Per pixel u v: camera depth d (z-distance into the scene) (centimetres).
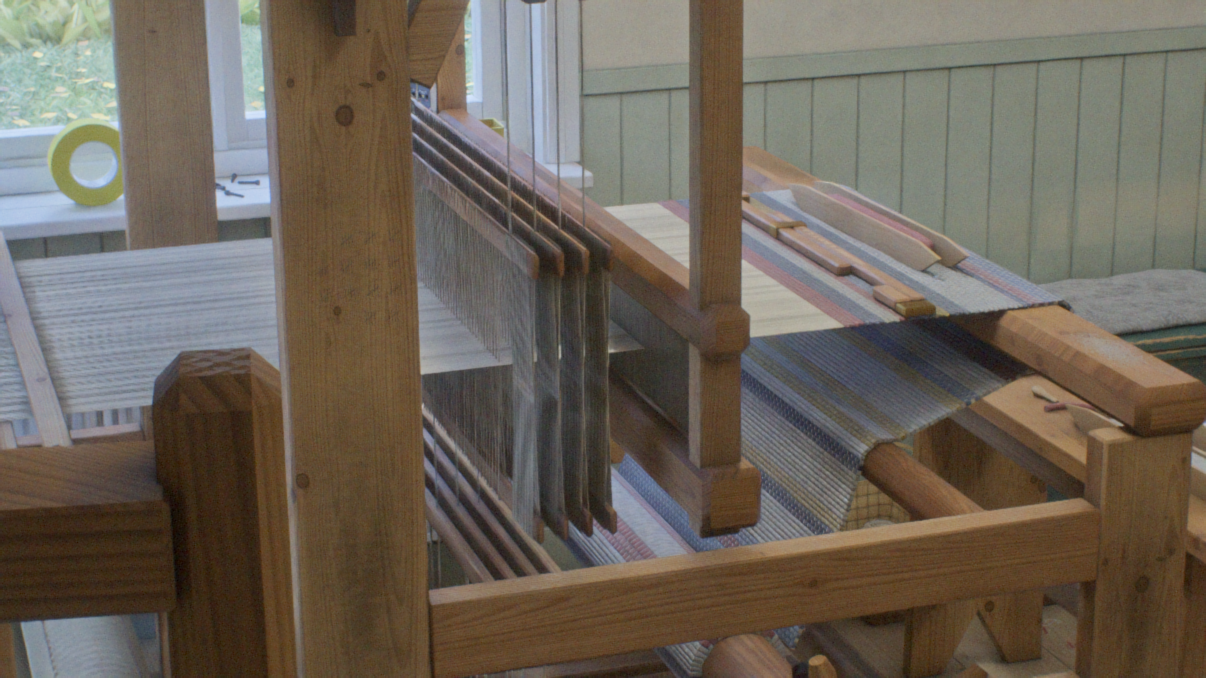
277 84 222.2
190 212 358.3
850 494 295.1
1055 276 457.3
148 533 52.6
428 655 244.6
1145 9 447.1
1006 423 347.1
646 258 272.0
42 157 399.3
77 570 52.6
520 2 416.6
